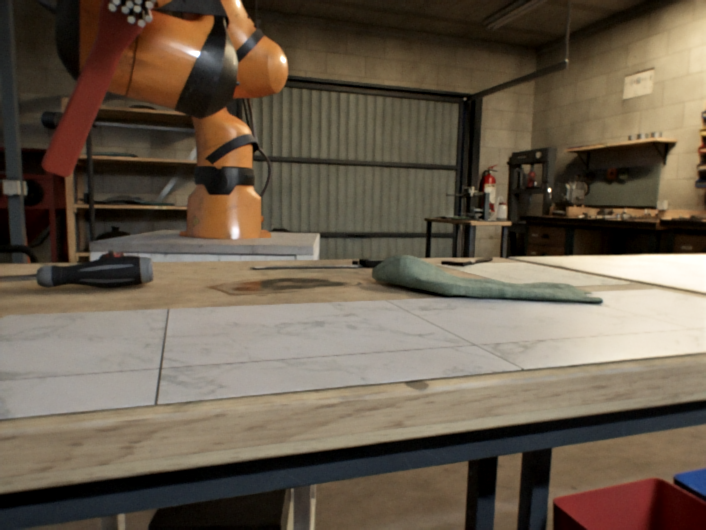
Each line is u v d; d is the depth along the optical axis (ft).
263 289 1.830
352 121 16.784
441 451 1.051
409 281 1.853
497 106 18.164
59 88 13.939
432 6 14.729
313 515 4.038
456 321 1.371
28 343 1.076
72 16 1.596
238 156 3.261
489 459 3.041
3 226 12.832
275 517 3.381
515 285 1.935
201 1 1.897
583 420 1.159
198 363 0.969
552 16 15.289
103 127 14.388
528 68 18.360
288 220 16.537
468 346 1.129
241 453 0.789
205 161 3.242
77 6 1.587
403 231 17.843
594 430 1.173
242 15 3.053
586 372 0.989
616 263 2.983
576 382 0.978
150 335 1.161
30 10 13.512
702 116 11.897
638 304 1.677
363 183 17.169
